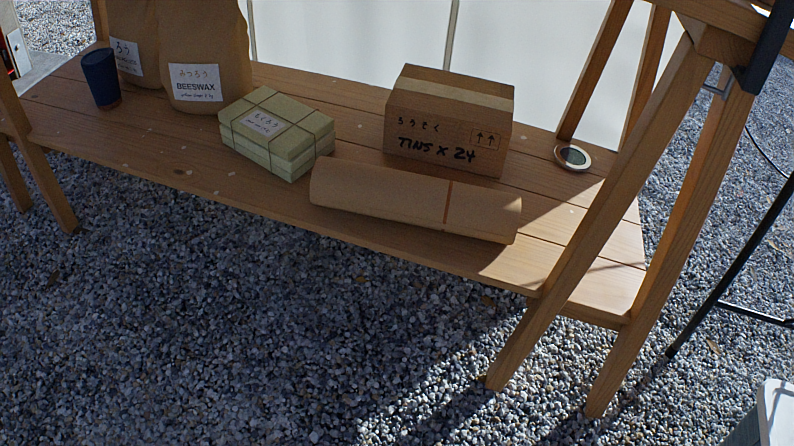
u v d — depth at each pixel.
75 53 1.848
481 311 1.116
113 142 0.941
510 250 0.826
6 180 1.083
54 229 1.144
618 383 0.835
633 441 0.921
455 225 0.795
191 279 1.110
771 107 2.152
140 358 0.934
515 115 1.277
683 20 0.481
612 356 0.820
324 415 0.901
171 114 1.023
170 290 1.081
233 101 1.007
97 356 0.919
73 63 1.181
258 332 1.016
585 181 0.981
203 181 0.878
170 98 0.991
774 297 1.214
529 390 0.978
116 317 1.011
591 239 0.646
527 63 1.175
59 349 0.917
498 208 0.780
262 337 1.007
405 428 0.911
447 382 0.987
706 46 0.423
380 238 0.819
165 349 0.959
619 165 0.582
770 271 1.284
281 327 1.049
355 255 1.195
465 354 1.031
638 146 0.537
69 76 1.130
